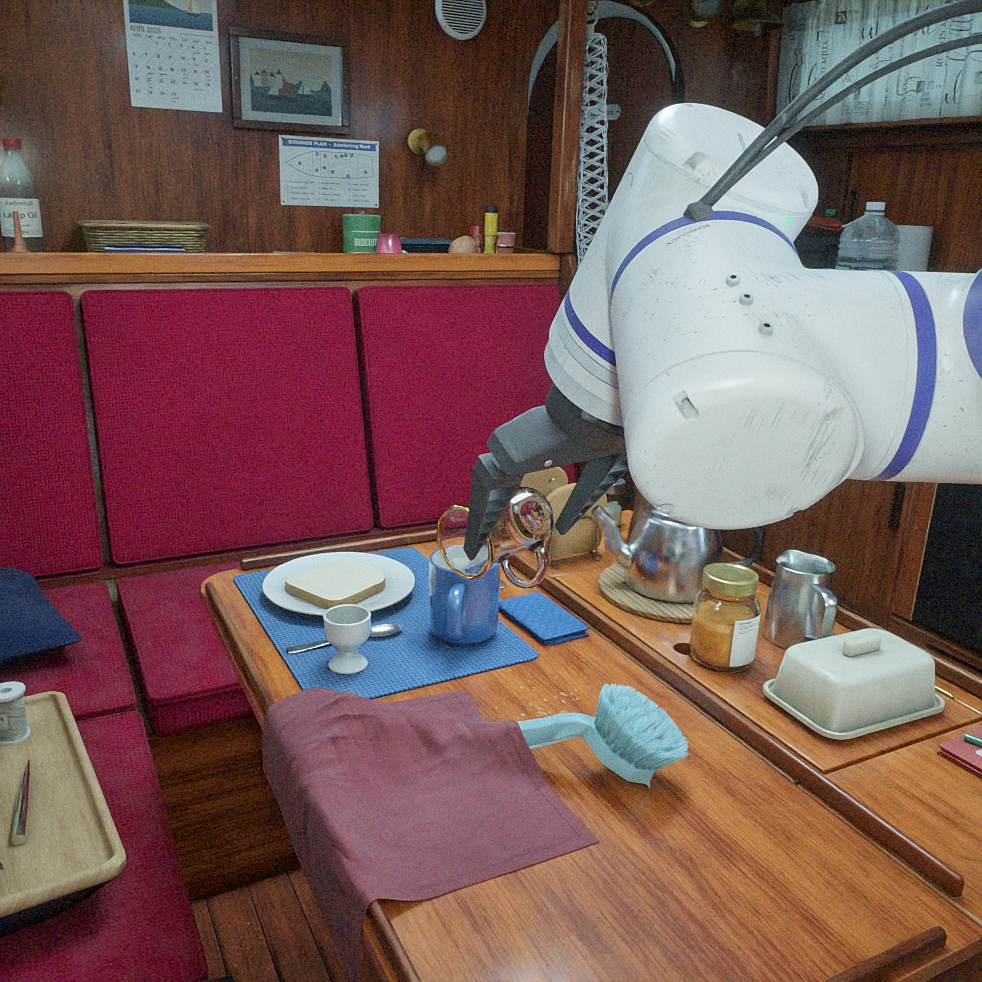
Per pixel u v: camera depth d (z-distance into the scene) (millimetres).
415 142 2469
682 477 401
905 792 800
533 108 3333
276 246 2396
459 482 2259
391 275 2223
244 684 950
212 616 1093
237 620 1079
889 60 2542
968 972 741
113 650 1608
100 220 2179
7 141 1979
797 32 2824
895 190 2902
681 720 900
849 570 2492
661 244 442
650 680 972
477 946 623
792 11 2801
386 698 923
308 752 794
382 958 611
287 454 2059
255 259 2062
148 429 1930
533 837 729
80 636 1529
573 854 713
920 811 776
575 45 2237
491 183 2620
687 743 862
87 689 1471
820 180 3139
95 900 1034
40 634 1493
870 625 1077
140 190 2212
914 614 2281
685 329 393
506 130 2595
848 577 2498
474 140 2560
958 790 806
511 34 2521
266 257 2072
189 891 1628
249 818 1625
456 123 2522
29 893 936
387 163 2467
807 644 935
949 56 2378
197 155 2247
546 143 3311
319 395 2093
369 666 978
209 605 1115
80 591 1823
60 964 952
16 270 1854
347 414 2130
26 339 1823
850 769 830
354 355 2138
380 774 791
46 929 990
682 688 944
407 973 582
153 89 2161
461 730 817
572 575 1235
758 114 2975
